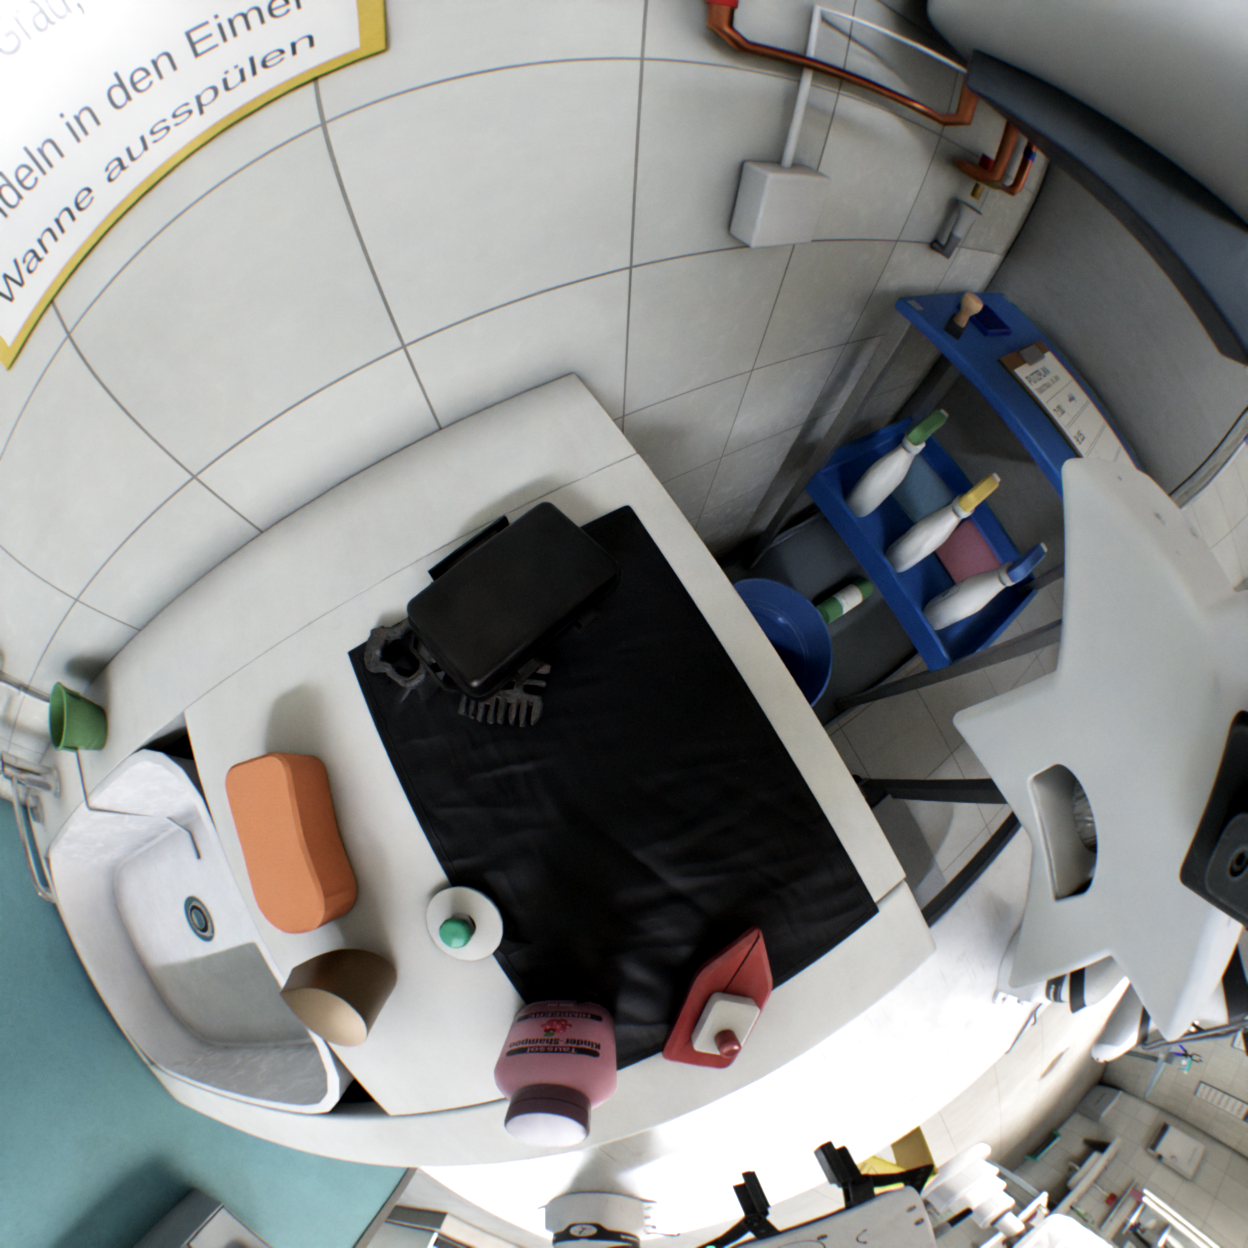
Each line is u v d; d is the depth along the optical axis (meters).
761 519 1.174
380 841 0.281
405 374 0.310
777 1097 0.354
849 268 0.416
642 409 0.517
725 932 0.269
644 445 0.591
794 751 0.308
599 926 0.269
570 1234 0.161
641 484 0.367
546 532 0.300
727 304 0.410
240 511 0.315
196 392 0.203
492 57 0.100
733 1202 0.262
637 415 0.523
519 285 0.290
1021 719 0.088
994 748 0.098
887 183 0.286
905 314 0.419
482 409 0.392
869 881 0.279
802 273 0.402
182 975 0.348
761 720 0.313
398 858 0.278
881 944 0.263
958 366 0.398
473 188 0.198
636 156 0.218
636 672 0.321
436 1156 0.185
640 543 0.350
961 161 0.208
